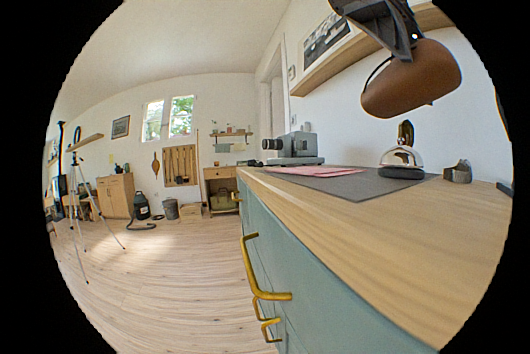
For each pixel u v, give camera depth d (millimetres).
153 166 1884
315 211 80
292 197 111
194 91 1983
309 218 84
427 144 253
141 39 566
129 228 1253
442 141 203
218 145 2196
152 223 1545
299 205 97
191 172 2122
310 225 83
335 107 610
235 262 1064
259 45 1474
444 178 138
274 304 217
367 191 107
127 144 1646
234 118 2296
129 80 1198
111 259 602
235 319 522
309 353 78
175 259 976
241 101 2290
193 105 2024
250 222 371
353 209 75
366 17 63
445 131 187
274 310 221
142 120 1707
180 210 1837
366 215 64
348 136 566
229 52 1544
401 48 53
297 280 107
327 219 69
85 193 1016
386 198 88
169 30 704
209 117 2153
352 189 118
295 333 116
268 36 1289
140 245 1023
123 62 715
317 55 579
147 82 1560
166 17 471
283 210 125
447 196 66
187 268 898
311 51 628
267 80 1864
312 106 788
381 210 68
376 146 438
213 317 508
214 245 1302
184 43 1063
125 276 529
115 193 1389
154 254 959
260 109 1991
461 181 93
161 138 1908
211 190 2295
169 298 546
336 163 661
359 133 505
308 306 88
